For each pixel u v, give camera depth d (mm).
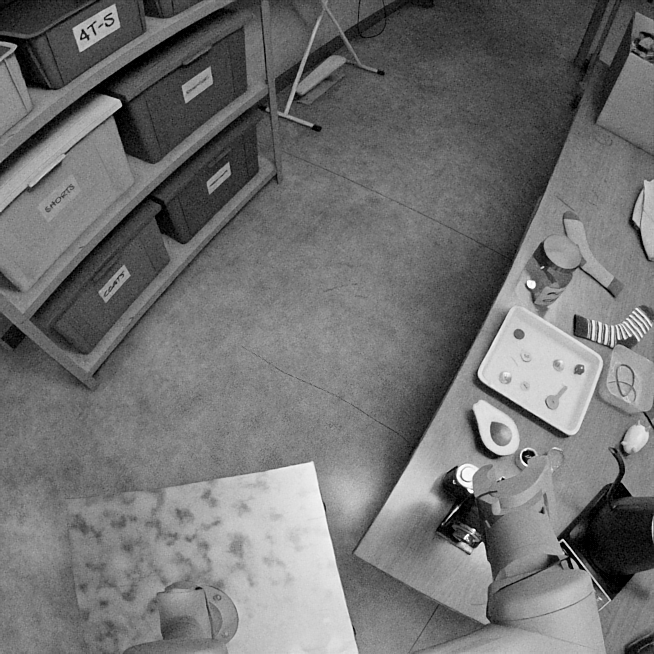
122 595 595
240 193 1838
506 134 2232
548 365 783
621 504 579
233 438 1472
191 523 658
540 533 336
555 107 2402
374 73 2459
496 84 2473
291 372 1586
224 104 1450
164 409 1509
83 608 578
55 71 823
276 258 1807
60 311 1228
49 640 1101
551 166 2131
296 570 631
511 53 2698
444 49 2652
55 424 1463
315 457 1450
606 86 1203
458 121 2261
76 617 1154
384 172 2047
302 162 2068
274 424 1498
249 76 1562
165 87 1164
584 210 973
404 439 1482
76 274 1280
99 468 1400
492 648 193
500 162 2118
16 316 1049
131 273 1489
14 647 1067
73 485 1365
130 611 584
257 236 1857
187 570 623
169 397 1530
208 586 605
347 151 2111
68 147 969
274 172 1918
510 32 2873
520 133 2245
